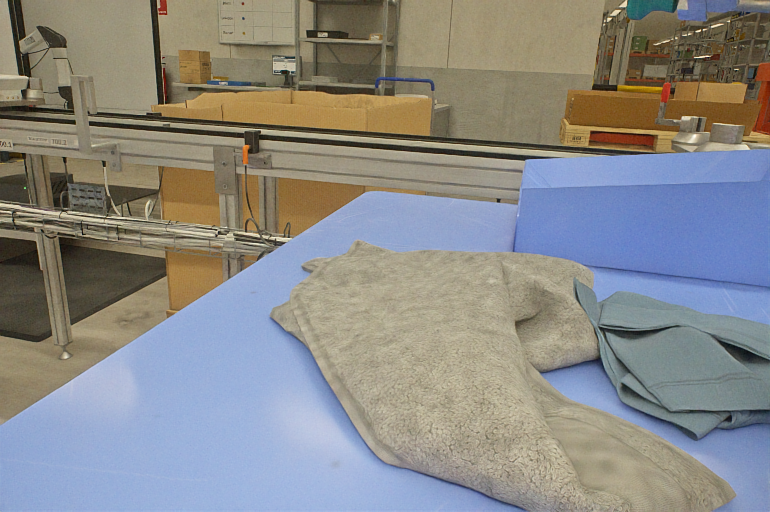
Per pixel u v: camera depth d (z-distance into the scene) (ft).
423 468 0.856
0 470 0.849
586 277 1.480
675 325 1.255
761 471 0.930
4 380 6.387
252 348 1.255
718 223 1.791
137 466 0.872
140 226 4.777
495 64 18.132
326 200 6.288
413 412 0.904
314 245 2.014
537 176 2.451
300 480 0.859
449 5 17.964
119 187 12.788
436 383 0.943
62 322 6.749
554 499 0.743
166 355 1.207
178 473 0.861
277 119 6.153
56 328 6.785
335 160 4.488
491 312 1.131
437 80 18.724
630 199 1.836
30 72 12.604
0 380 6.383
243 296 1.537
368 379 1.014
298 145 4.529
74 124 5.000
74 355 6.999
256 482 0.850
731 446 0.992
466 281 1.258
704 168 2.406
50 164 19.411
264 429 0.976
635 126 11.106
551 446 0.781
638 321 1.370
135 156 4.961
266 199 5.582
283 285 1.628
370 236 2.159
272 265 1.789
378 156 4.390
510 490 0.785
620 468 0.823
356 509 0.807
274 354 1.233
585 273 1.492
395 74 18.861
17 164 19.123
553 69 17.748
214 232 4.619
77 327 7.732
